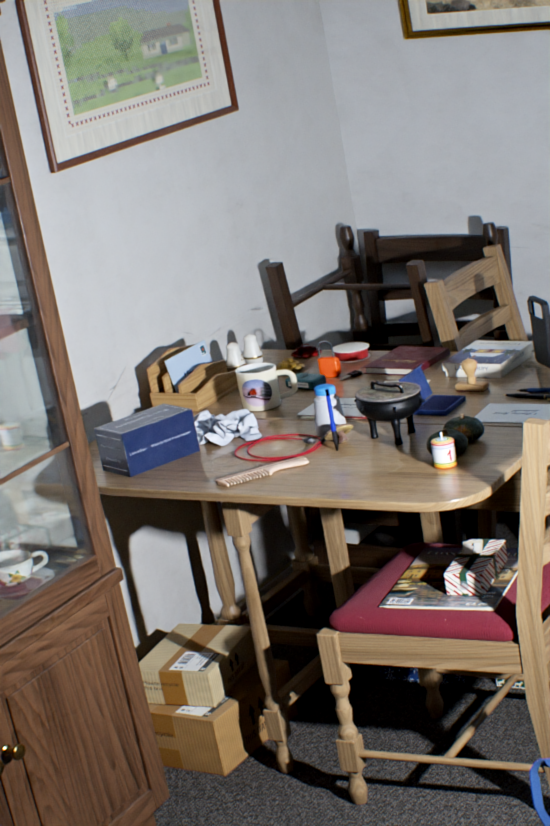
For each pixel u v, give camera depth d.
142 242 3.820
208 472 3.346
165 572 3.948
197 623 4.072
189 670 3.583
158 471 3.390
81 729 3.064
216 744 3.552
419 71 4.423
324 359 3.846
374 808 3.377
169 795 3.314
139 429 3.369
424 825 3.290
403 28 4.376
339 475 3.235
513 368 3.745
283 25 4.312
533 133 4.355
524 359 3.792
